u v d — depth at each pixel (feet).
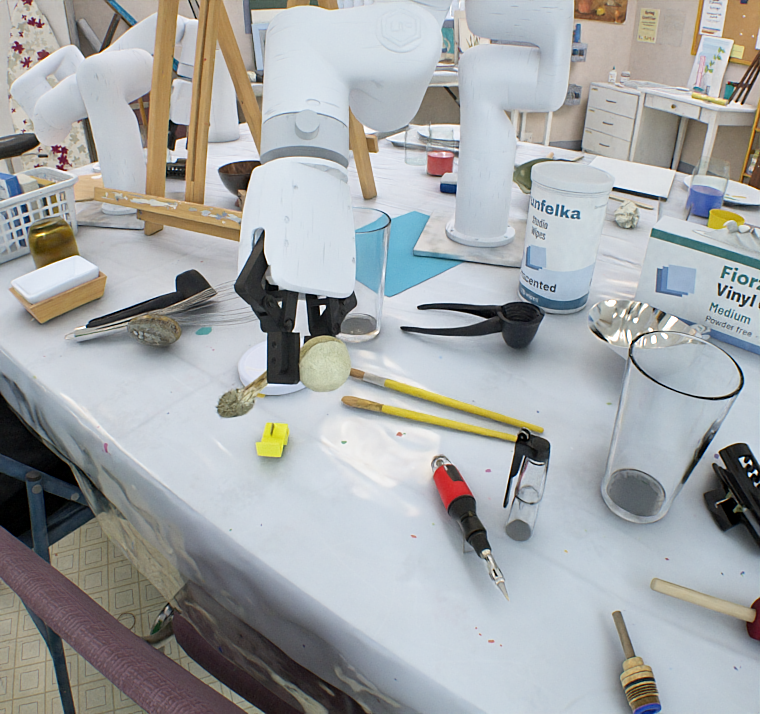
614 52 14.000
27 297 2.249
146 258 2.947
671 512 1.448
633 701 0.980
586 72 14.018
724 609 1.119
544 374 2.021
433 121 13.162
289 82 1.336
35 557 1.120
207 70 2.642
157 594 3.723
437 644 1.156
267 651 1.957
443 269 2.781
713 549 1.331
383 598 1.258
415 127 5.965
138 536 4.156
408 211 3.543
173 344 2.201
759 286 2.003
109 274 2.784
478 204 2.864
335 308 1.484
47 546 2.311
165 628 2.186
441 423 1.762
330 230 1.414
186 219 2.986
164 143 3.130
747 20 10.528
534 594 1.256
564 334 2.258
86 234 3.299
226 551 1.423
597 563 1.321
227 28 3.212
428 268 2.791
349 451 1.686
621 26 13.641
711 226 2.977
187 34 3.749
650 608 1.202
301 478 1.589
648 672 1.005
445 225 3.219
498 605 1.235
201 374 2.025
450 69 11.118
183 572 1.707
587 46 13.604
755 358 2.095
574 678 1.072
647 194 3.892
